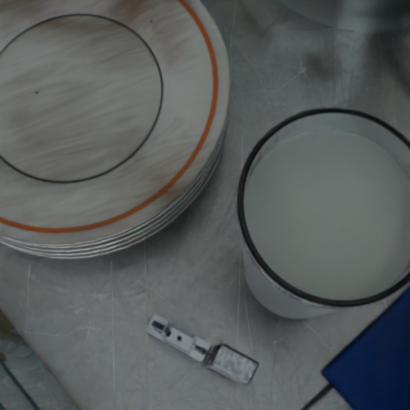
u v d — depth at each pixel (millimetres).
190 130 394
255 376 405
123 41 424
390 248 295
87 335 412
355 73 461
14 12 422
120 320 415
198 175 392
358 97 456
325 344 410
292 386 403
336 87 458
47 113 411
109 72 418
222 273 423
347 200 302
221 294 419
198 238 429
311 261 294
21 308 417
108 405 400
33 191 389
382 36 470
